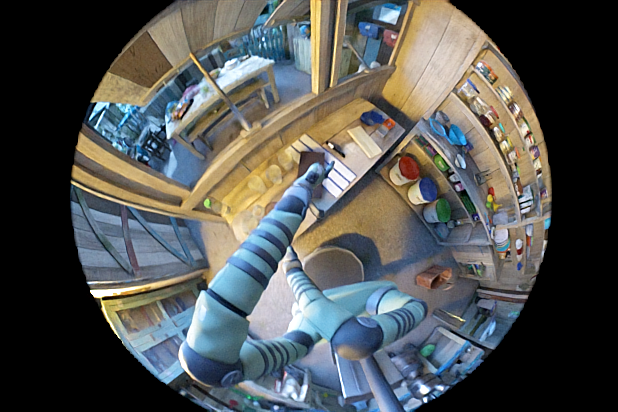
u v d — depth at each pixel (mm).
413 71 713
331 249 1234
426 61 533
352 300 520
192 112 1091
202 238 1500
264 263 199
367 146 833
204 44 299
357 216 1565
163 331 310
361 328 170
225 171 588
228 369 62
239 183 787
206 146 1849
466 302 1065
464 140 706
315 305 262
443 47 296
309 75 2254
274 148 801
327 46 390
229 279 153
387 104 1254
